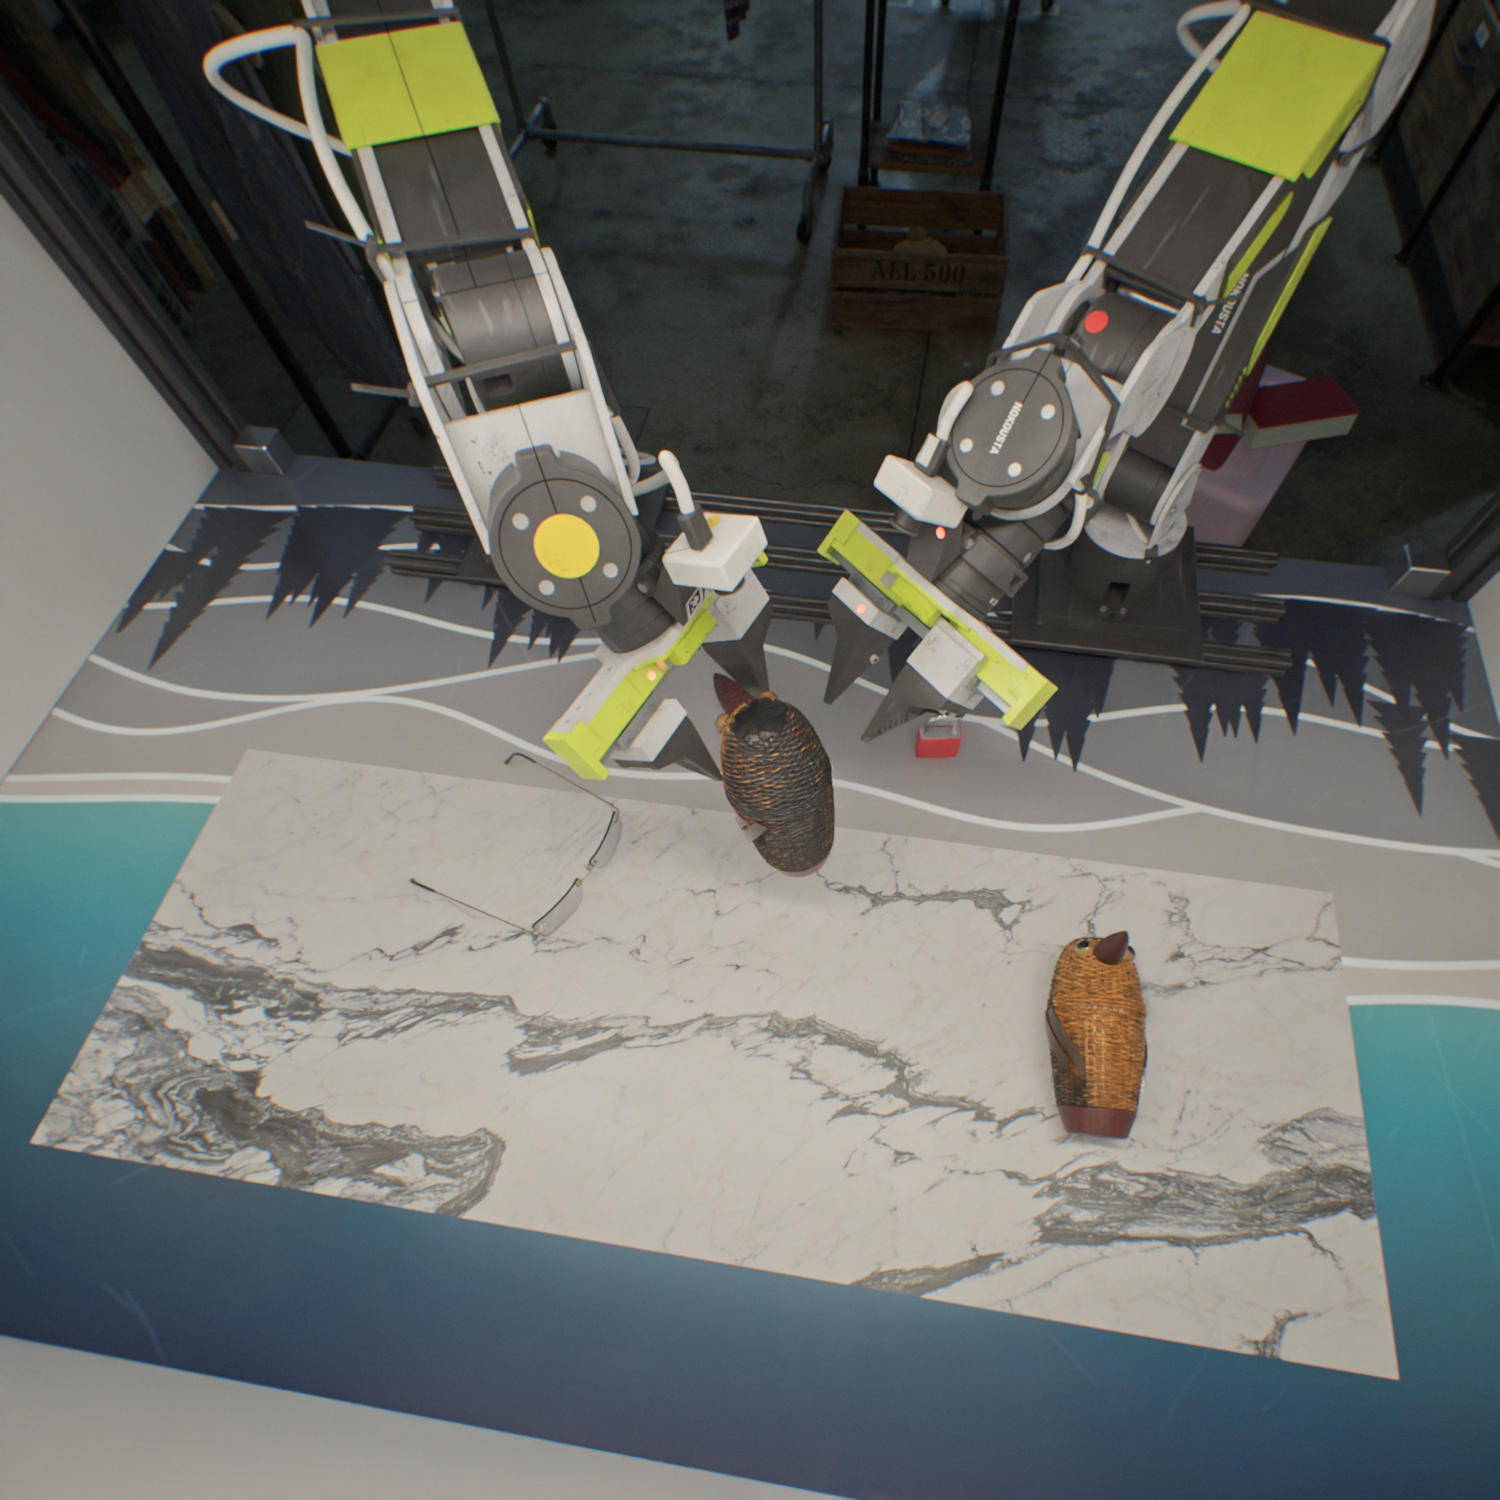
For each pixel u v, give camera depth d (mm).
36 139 670
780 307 2451
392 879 702
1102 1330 551
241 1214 586
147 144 1353
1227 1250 571
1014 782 743
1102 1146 602
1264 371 1704
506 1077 627
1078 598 786
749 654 492
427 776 747
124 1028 645
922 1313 556
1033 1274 565
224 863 709
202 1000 655
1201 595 817
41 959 672
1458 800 732
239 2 1056
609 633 428
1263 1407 532
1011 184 2751
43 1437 400
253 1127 611
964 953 669
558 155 2850
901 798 736
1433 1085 622
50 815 733
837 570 848
